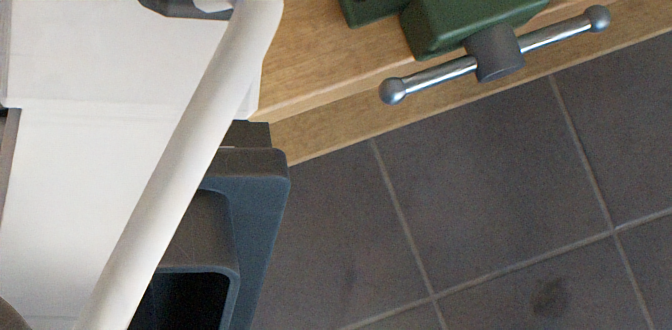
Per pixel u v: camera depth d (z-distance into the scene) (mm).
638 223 1712
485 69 764
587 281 1703
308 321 1689
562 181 1716
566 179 1716
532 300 1699
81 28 211
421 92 1495
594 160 1720
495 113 1723
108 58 212
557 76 1730
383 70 799
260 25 168
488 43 762
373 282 1697
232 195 314
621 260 1707
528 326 1695
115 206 239
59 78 212
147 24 212
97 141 223
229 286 308
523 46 769
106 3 210
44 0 209
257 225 323
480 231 1707
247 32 168
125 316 170
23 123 218
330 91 800
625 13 1510
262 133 347
